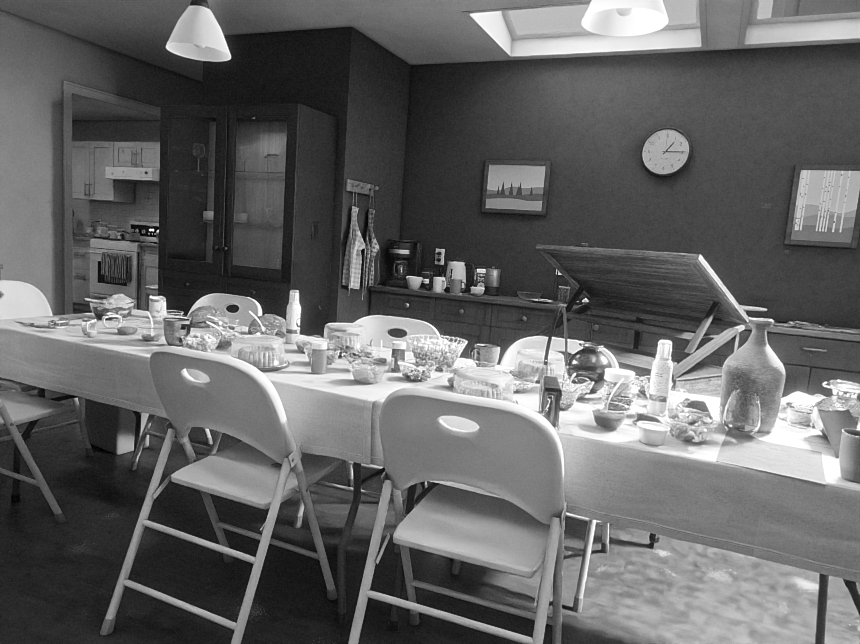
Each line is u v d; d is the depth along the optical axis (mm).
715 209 3952
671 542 2718
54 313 4710
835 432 1593
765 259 3869
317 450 1854
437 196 4677
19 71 4287
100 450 3308
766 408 1700
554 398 1605
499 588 2251
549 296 4413
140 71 5143
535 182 4361
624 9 1762
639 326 2901
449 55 4363
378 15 3685
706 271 2528
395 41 4143
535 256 4427
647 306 3131
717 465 1437
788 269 3825
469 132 4536
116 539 2404
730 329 2757
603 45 4033
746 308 3624
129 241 7970
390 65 4399
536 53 4203
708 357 3629
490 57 4341
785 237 3795
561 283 4371
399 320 2815
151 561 2266
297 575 2240
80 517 2560
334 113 4014
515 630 2012
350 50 3930
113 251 7659
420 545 1633
